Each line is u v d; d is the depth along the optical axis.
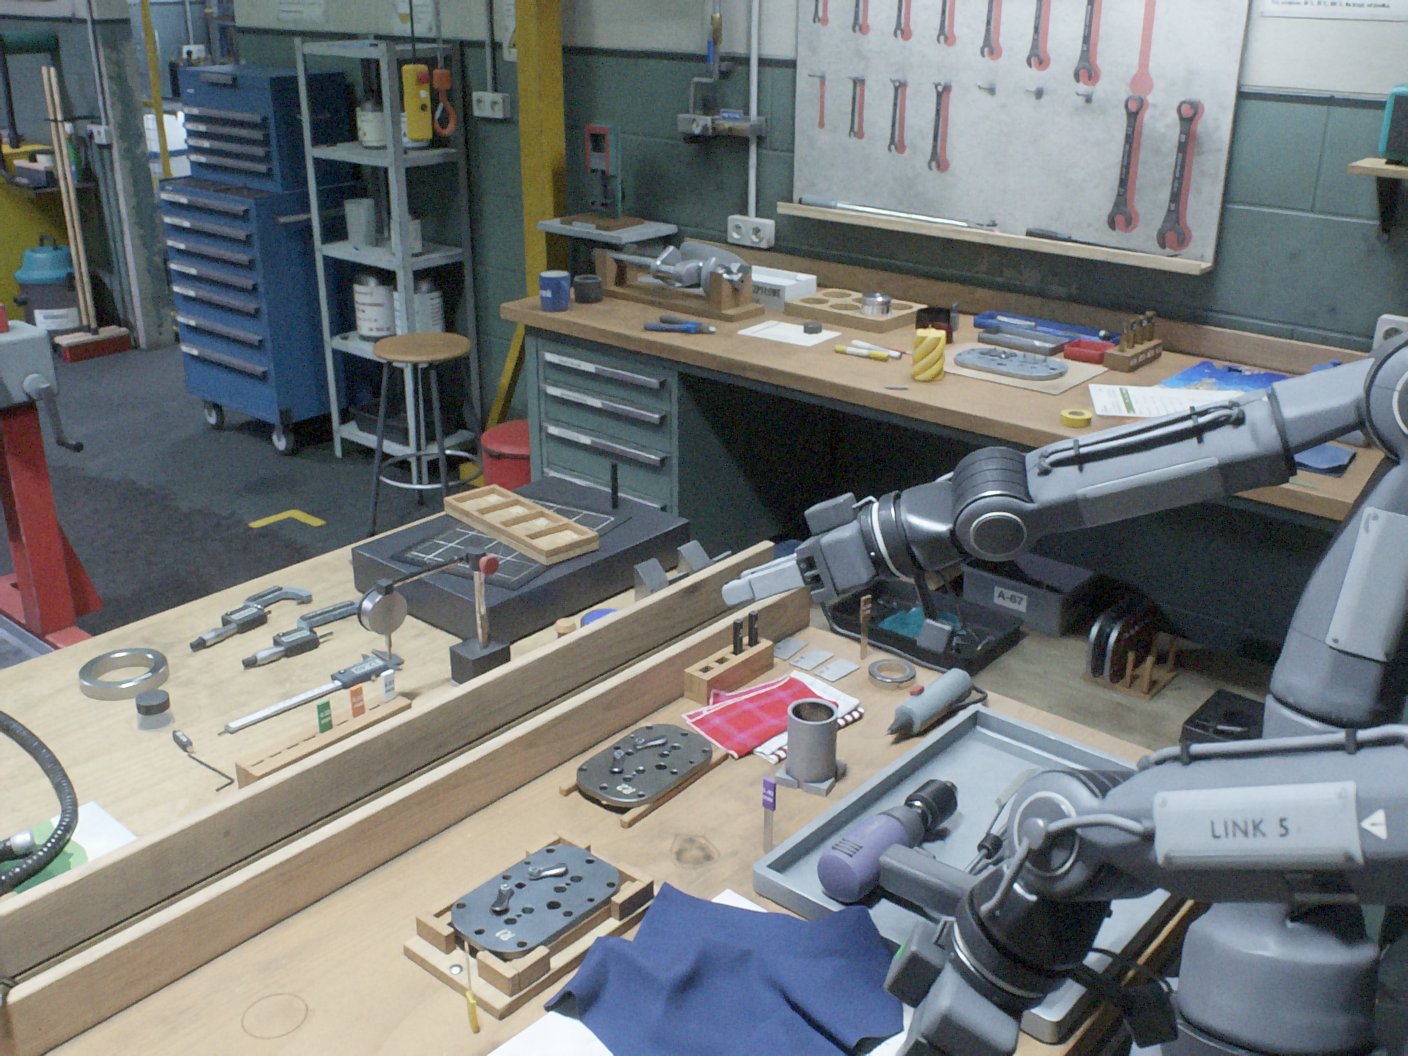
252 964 1.337
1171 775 0.679
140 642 1.874
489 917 1.341
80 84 6.331
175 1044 1.238
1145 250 3.256
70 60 6.330
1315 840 0.602
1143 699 3.150
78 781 1.559
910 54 3.511
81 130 6.446
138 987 1.283
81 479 5.008
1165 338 3.275
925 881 1.379
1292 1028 0.983
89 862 1.305
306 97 4.726
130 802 1.521
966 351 3.199
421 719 1.569
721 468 3.626
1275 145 3.014
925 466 3.865
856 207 3.693
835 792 1.618
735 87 3.919
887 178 3.659
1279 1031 0.986
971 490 1.055
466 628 1.866
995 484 1.047
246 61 5.428
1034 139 3.358
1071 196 3.338
